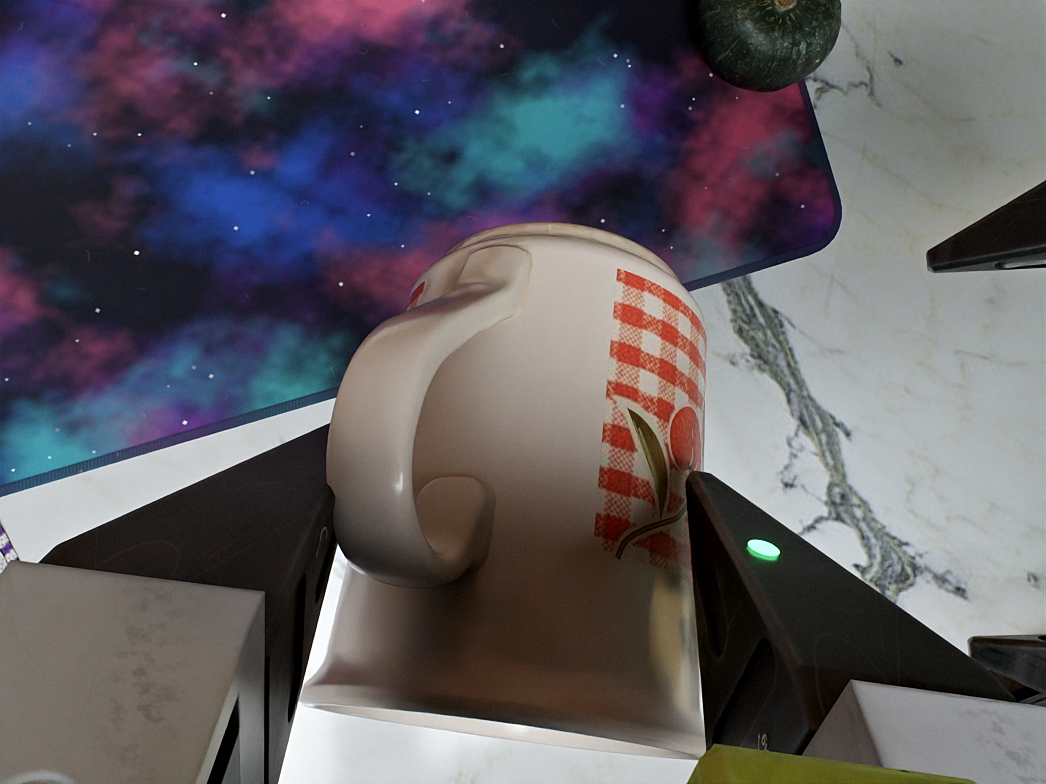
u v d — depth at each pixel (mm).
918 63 476
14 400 391
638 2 449
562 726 123
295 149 417
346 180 420
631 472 146
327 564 122
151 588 76
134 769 63
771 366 454
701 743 137
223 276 408
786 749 93
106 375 398
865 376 462
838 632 103
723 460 447
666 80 449
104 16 405
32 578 75
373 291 419
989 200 479
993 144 481
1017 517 473
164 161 406
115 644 71
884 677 95
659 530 146
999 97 483
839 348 461
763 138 457
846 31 470
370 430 114
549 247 161
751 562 116
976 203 478
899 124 473
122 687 68
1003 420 474
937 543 464
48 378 394
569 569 135
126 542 95
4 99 396
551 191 436
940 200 474
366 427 114
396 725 414
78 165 400
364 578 146
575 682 128
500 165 433
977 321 475
